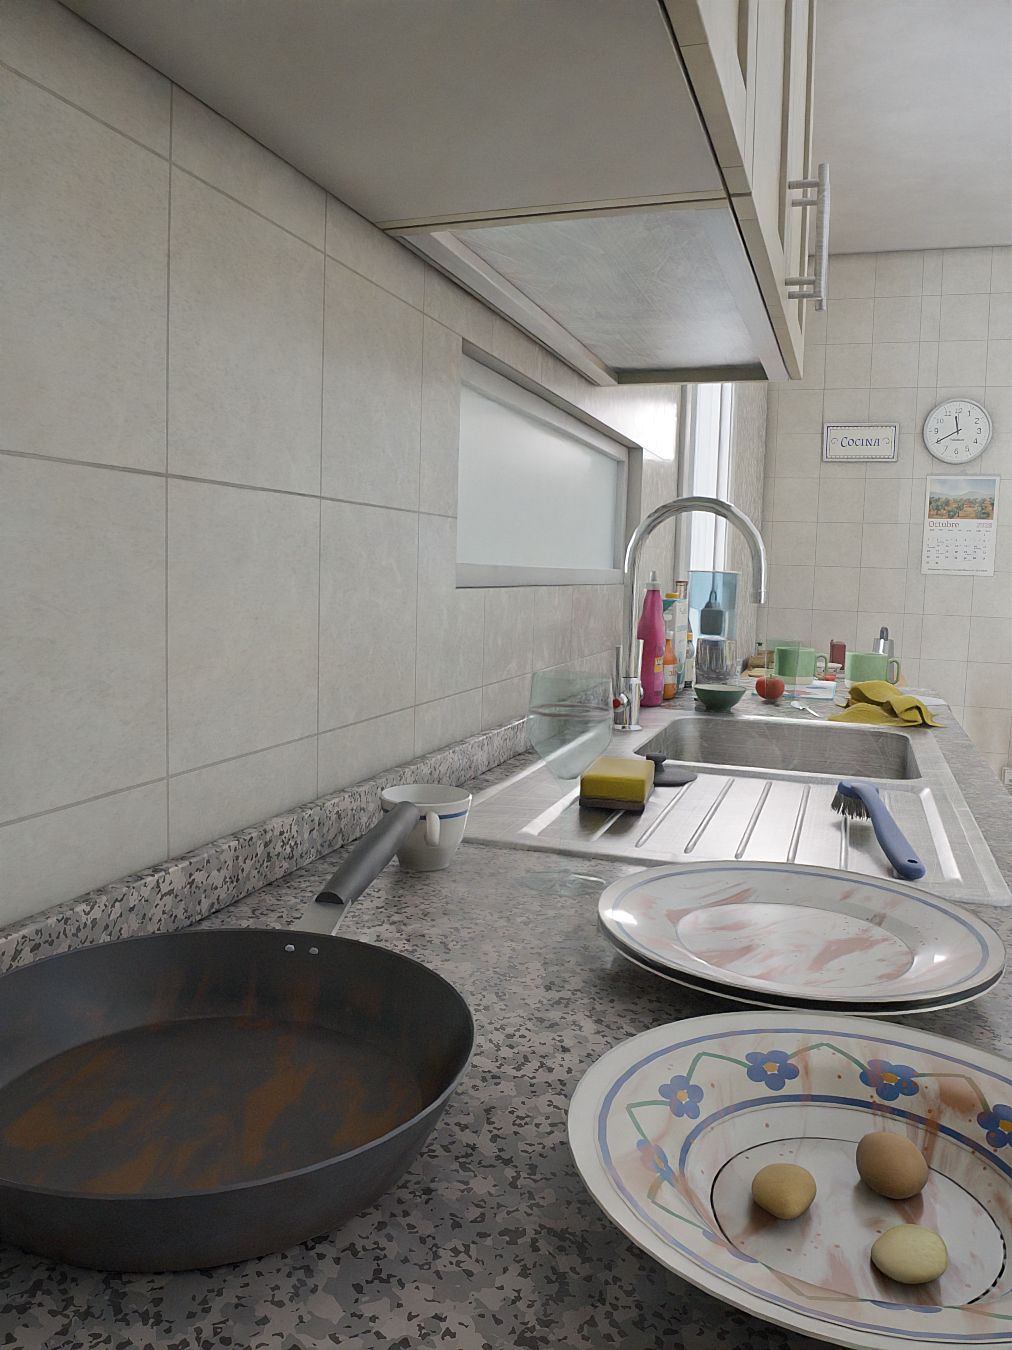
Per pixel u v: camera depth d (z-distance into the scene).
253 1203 0.321
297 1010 0.524
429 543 1.048
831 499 4.498
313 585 0.829
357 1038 0.504
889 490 4.410
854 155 3.335
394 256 0.929
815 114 3.045
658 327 1.294
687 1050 0.440
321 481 0.831
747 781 1.211
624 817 1.017
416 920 0.692
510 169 0.750
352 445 0.877
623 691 1.506
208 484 0.686
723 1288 0.286
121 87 0.577
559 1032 0.529
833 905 0.694
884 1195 0.373
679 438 2.426
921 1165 0.377
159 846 0.660
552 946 0.651
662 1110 0.398
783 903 0.704
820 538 4.529
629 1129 0.378
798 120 1.325
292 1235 0.343
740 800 1.108
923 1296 0.322
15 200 0.511
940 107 2.948
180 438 0.654
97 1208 0.308
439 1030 0.465
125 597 0.614
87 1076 0.455
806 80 1.444
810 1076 0.435
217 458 0.694
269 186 0.729
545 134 0.685
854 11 2.454
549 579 1.569
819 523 4.524
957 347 4.264
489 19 0.538
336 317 0.836
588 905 0.734
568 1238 0.361
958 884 0.795
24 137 0.512
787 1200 0.354
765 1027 0.460
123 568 0.611
